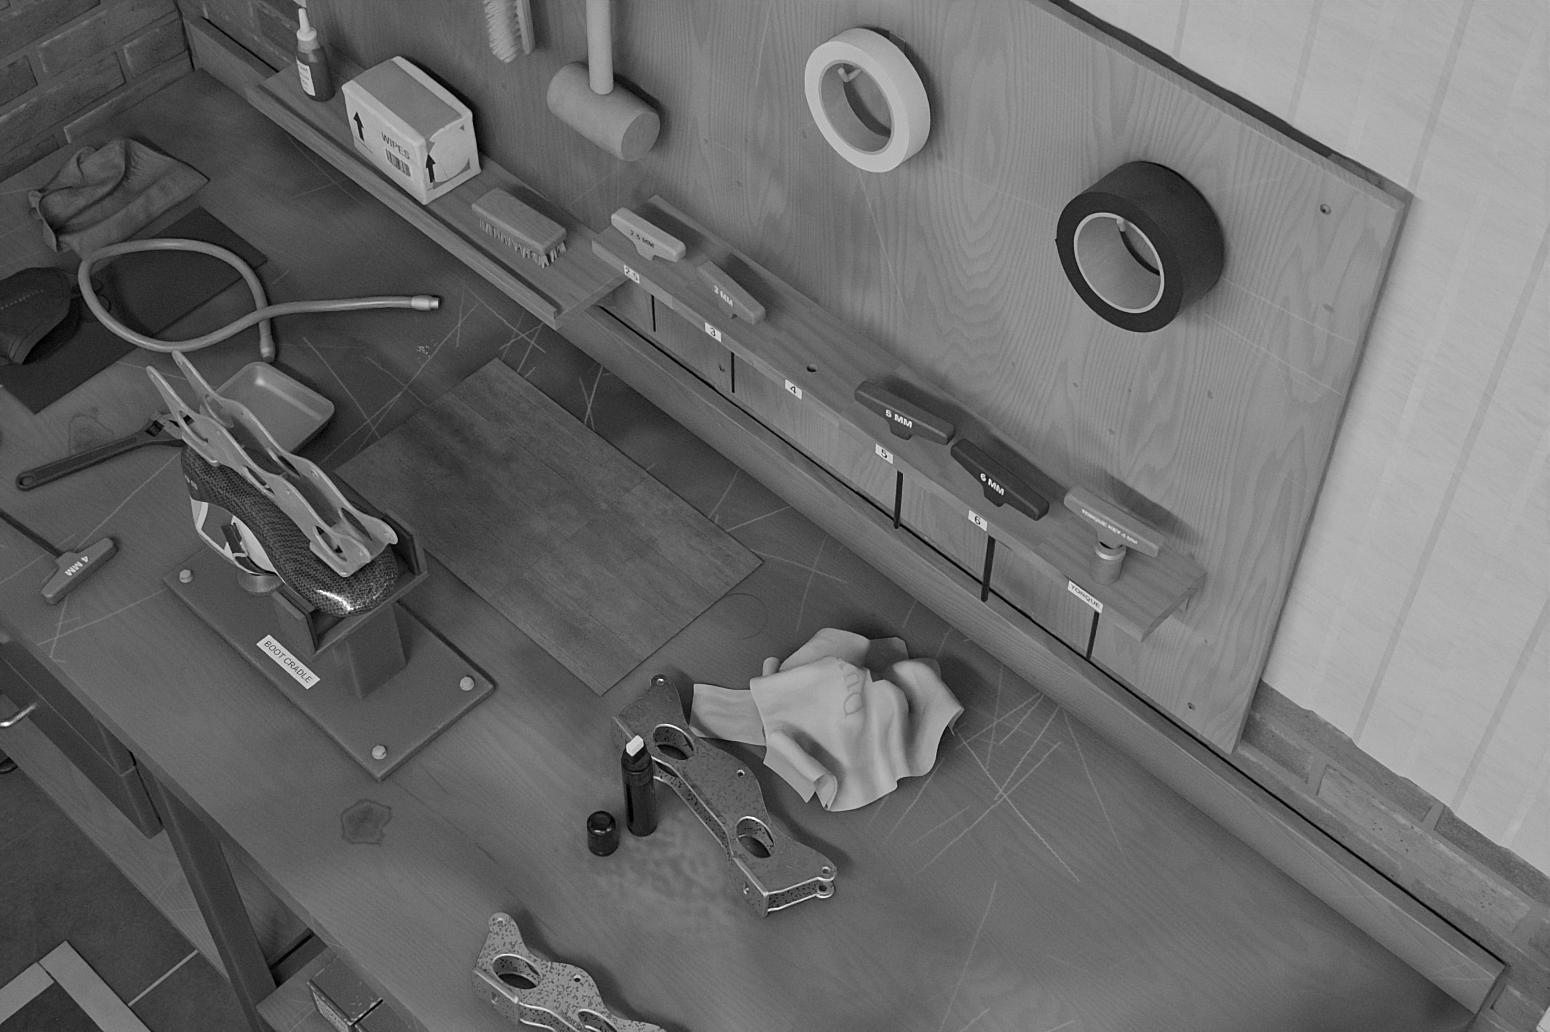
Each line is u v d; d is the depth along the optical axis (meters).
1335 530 1.733
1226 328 1.632
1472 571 1.646
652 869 2.042
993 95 1.666
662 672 2.181
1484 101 1.381
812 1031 1.941
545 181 2.256
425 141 2.210
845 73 1.676
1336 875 1.982
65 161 2.645
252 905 2.847
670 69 1.965
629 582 2.248
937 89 1.710
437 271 2.531
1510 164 1.400
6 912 3.019
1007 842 2.062
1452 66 1.384
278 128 2.684
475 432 2.375
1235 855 2.054
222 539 2.121
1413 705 1.792
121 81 2.753
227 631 2.195
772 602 2.236
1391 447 1.630
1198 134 1.532
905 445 1.914
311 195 2.610
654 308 2.118
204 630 2.211
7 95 2.635
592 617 2.220
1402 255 1.509
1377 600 1.752
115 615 2.222
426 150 2.219
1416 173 1.458
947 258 1.832
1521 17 1.324
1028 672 2.163
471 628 2.214
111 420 2.386
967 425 1.929
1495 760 1.758
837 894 2.026
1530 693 1.680
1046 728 2.142
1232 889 2.032
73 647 2.197
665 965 1.980
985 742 2.131
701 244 2.069
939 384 1.953
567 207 2.255
